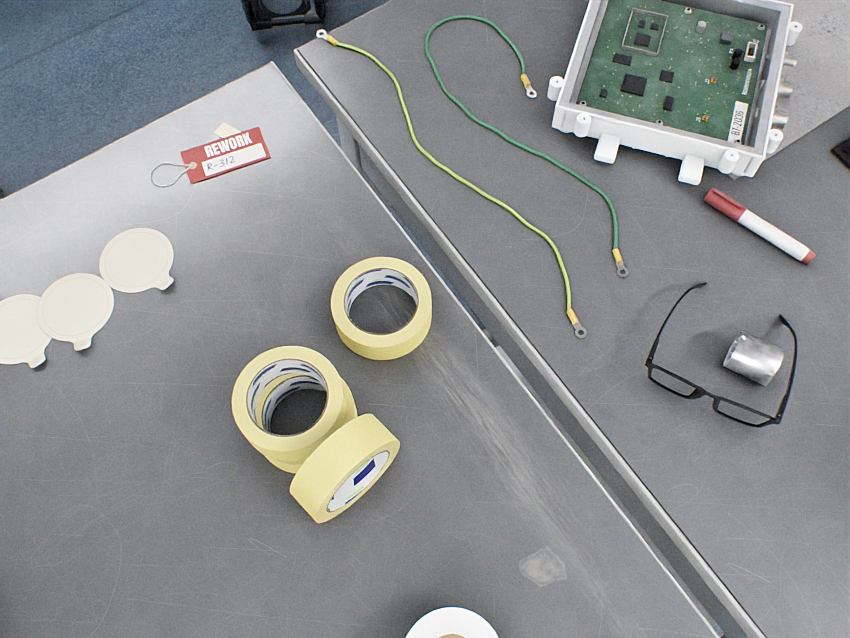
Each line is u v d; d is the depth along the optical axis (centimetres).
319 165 98.0
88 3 224.0
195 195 96.5
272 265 92.4
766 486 81.2
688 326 88.6
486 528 79.9
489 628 71.4
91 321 89.6
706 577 79.3
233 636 76.0
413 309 89.9
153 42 217.8
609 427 84.0
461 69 103.9
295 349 80.3
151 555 79.2
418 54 105.0
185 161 98.4
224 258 92.9
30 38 219.0
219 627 76.4
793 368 83.0
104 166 98.4
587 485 81.5
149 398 86.0
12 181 199.8
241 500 81.3
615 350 87.5
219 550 79.3
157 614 76.9
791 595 76.9
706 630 75.7
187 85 211.6
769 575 77.7
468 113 100.5
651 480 81.6
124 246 93.6
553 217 94.6
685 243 92.9
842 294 90.0
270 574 78.3
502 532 79.7
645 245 92.9
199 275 92.0
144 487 82.0
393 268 88.0
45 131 206.0
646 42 101.1
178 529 80.2
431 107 101.5
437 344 88.1
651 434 83.6
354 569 78.4
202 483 82.1
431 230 96.0
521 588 77.5
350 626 76.3
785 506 80.4
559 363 87.0
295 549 79.3
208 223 94.8
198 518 80.6
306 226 94.5
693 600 139.3
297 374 83.0
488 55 104.8
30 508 81.3
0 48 217.6
